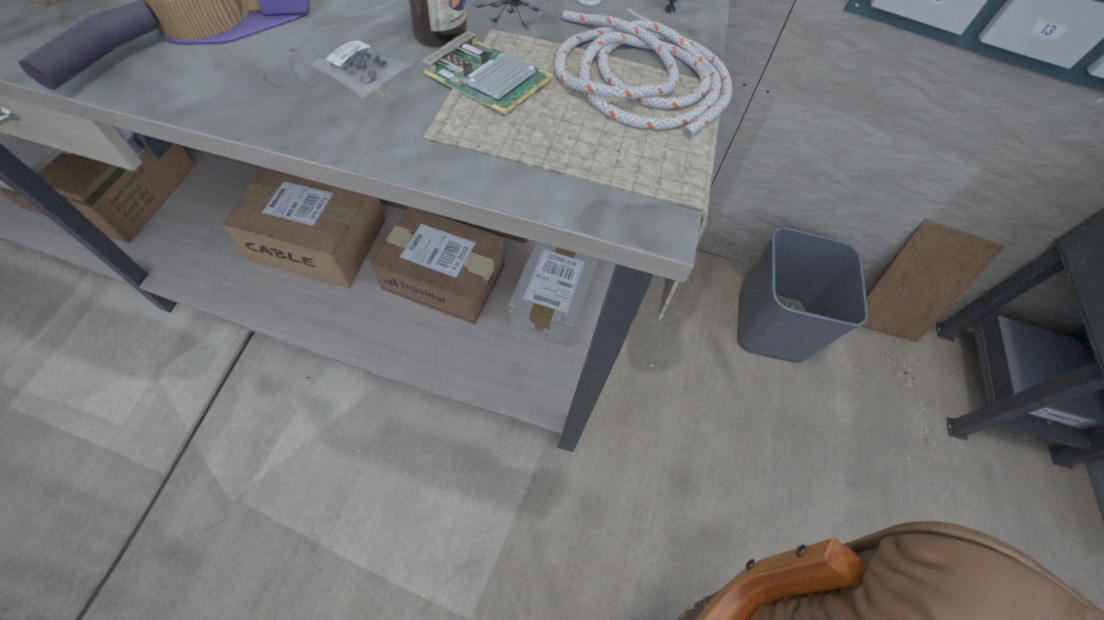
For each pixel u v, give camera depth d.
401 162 0.453
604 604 1.030
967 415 1.253
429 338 1.168
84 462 1.064
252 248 1.167
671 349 1.369
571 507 1.135
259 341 1.273
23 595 0.922
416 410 1.223
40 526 0.987
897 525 0.406
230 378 1.213
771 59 0.982
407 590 1.010
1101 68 0.771
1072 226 1.063
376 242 1.293
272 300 1.180
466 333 1.183
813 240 1.275
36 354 1.185
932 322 1.379
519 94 0.497
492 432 1.212
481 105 0.495
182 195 1.320
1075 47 0.758
